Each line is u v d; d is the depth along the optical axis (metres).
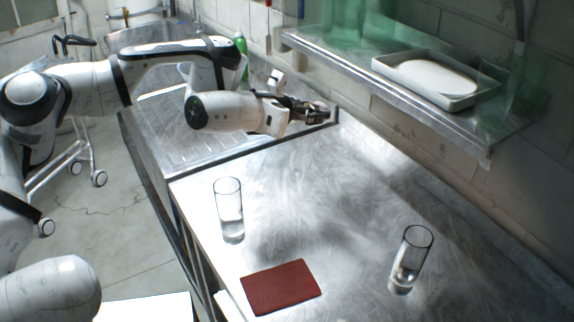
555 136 0.627
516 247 0.781
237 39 1.479
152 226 2.126
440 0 0.765
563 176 0.635
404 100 0.655
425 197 0.994
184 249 1.684
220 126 0.721
